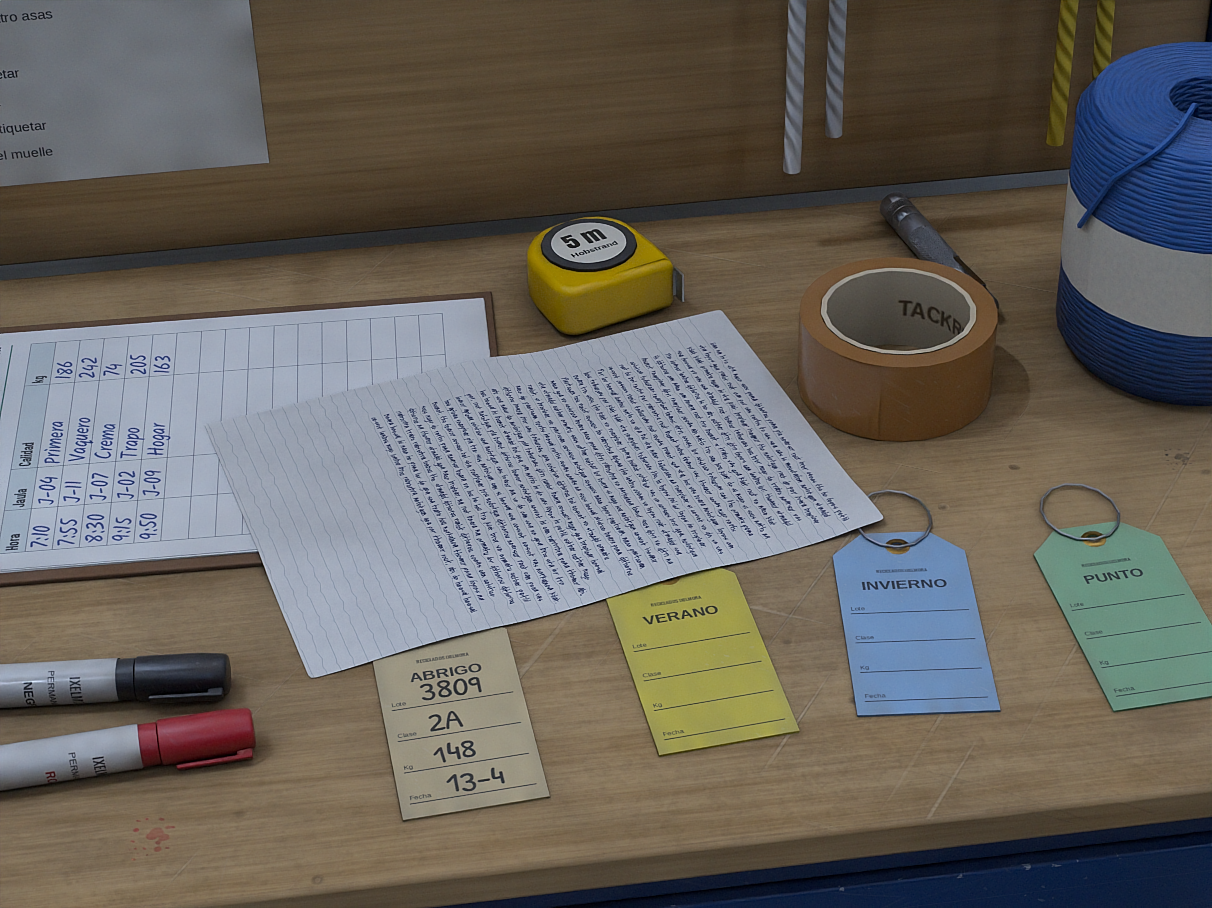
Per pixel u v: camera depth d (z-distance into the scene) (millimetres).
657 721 1111
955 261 1380
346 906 1043
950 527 1219
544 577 1194
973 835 1068
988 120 1458
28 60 1352
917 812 1063
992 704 1114
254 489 1249
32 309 1395
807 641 1154
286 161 1412
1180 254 1233
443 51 1383
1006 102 1452
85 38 1348
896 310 1333
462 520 1224
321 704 1127
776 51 1411
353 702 1127
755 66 1415
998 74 1440
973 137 1463
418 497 1240
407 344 1351
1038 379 1317
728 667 1139
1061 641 1149
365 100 1395
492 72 1395
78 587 1198
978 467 1257
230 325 1370
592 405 1307
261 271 1421
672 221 1454
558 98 1410
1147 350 1274
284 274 1418
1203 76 1272
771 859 1060
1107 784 1074
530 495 1243
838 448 1273
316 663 1149
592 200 1455
